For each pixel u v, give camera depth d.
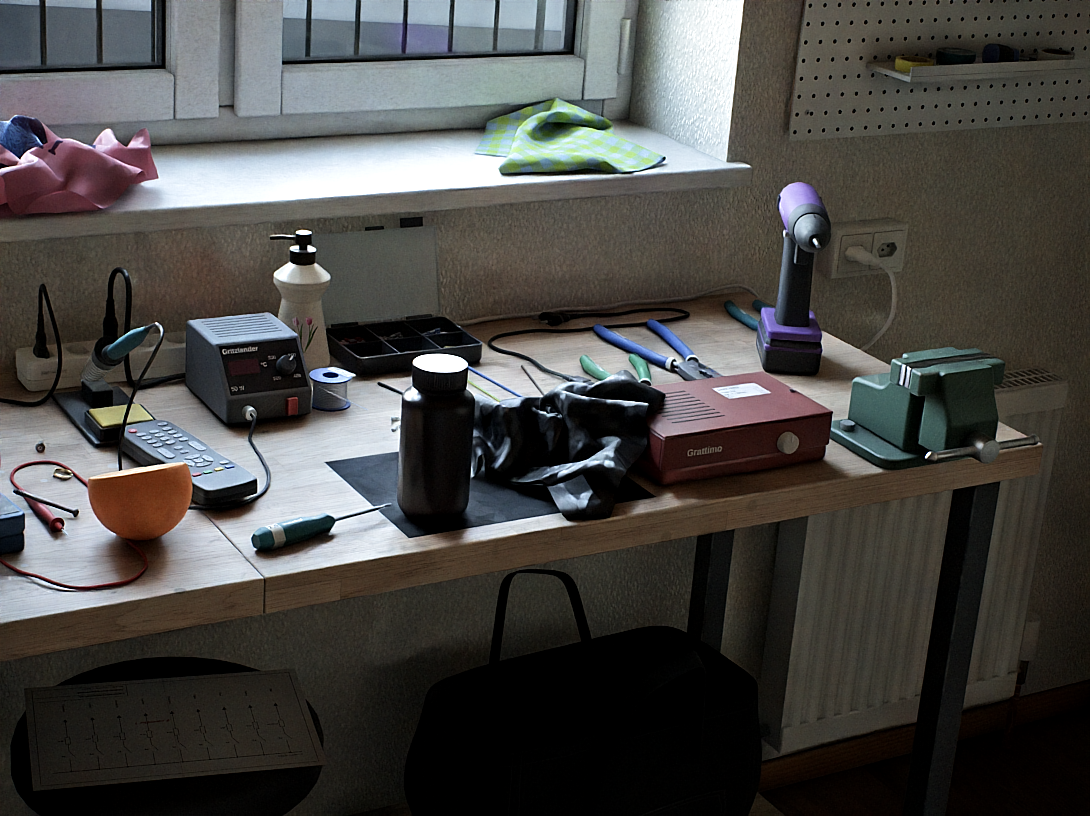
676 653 2.891
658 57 2.923
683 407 2.241
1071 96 3.069
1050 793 3.344
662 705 2.917
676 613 3.058
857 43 2.824
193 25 2.589
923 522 3.119
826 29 2.787
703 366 2.525
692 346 2.635
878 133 2.900
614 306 2.759
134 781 2.030
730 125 2.788
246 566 1.921
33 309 2.366
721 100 2.798
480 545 2.018
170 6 2.587
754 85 2.785
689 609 2.989
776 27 2.770
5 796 2.575
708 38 2.808
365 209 2.509
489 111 2.881
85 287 2.389
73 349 2.360
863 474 2.261
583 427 2.189
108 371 2.231
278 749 2.107
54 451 2.147
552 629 2.943
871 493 2.274
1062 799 3.329
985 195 3.081
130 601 1.838
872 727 3.223
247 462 2.159
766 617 3.158
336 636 2.751
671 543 3.003
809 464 2.276
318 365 2.408
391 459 2.196
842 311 3.015
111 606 1.829
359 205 2.503
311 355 2.400
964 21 2.909
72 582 1.863
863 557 3.081
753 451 2.226
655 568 3.004
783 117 2.831
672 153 2.830
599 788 2.554
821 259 2.944
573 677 2.831
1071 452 3.388
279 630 2.700
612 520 2.095
